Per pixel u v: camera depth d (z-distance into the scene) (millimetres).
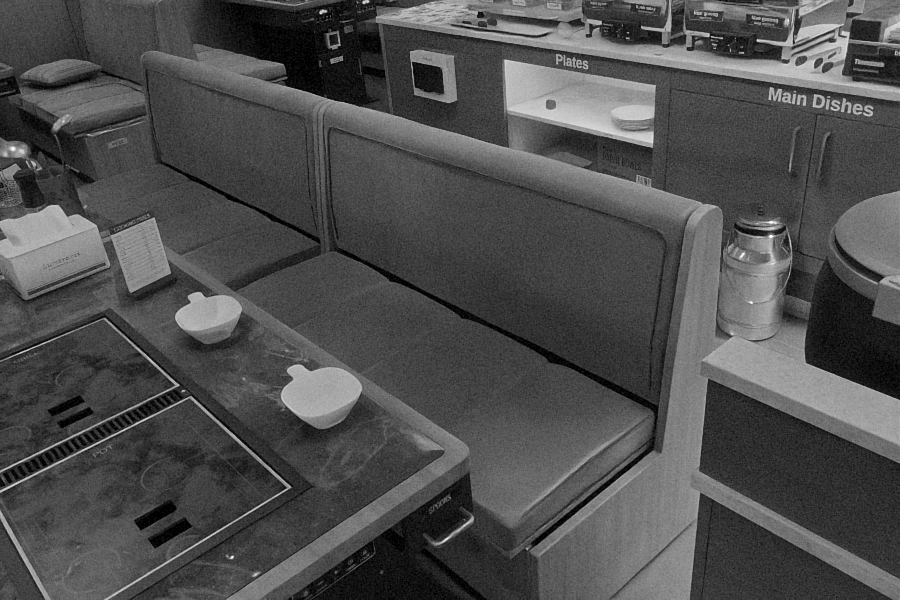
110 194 3142
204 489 1156
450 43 3491
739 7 2541
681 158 2823
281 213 2756
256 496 1134
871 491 820
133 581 1018
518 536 1501
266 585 992
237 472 1181
